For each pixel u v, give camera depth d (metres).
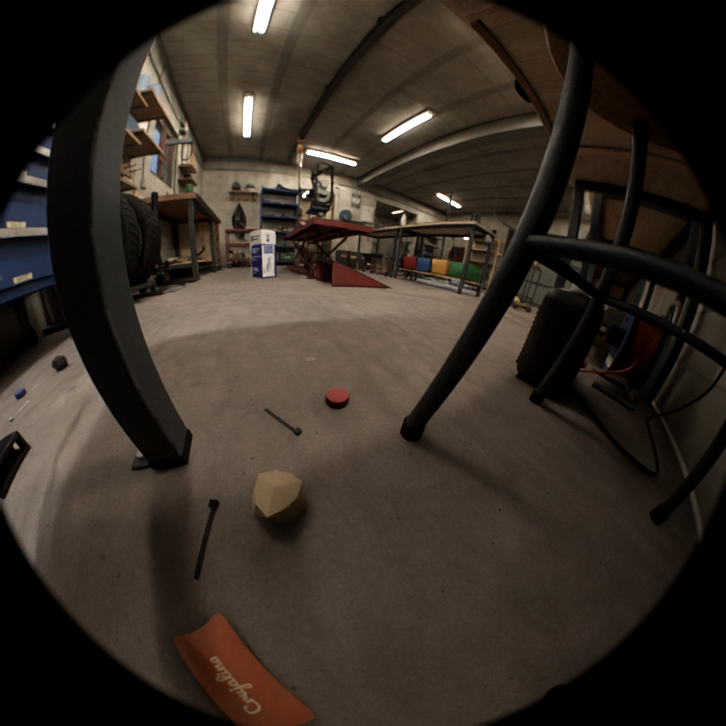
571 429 0.234
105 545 0.050
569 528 0.104
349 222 1.521
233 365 0.315
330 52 0.645
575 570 0.067
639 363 0.258
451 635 0.055
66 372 0.185
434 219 6.072
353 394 0.284
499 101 0.926
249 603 0.067
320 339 0.453
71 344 0.278
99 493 0.081
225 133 1.834
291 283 1.335
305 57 0.683
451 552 0.110
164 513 0.100
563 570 0.072
